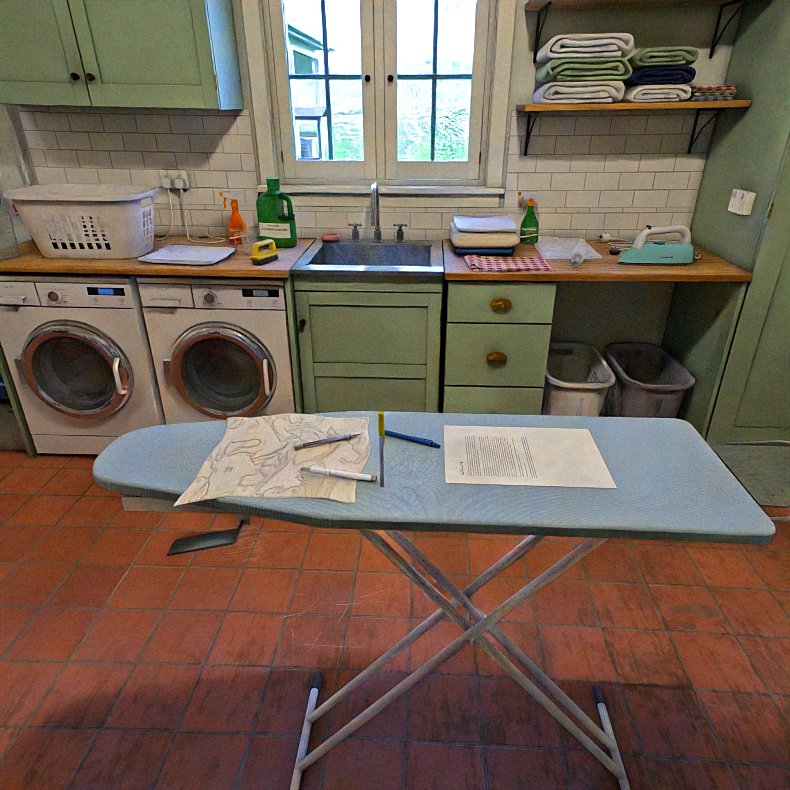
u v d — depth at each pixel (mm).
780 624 1892
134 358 2529
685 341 2709
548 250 2557
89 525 2325
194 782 1454
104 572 2093
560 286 2874
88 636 1846
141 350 2510
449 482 1043
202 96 2307
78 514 2388
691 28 2420
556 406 2611
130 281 2390
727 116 2451
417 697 1650
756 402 2464
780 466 1118
